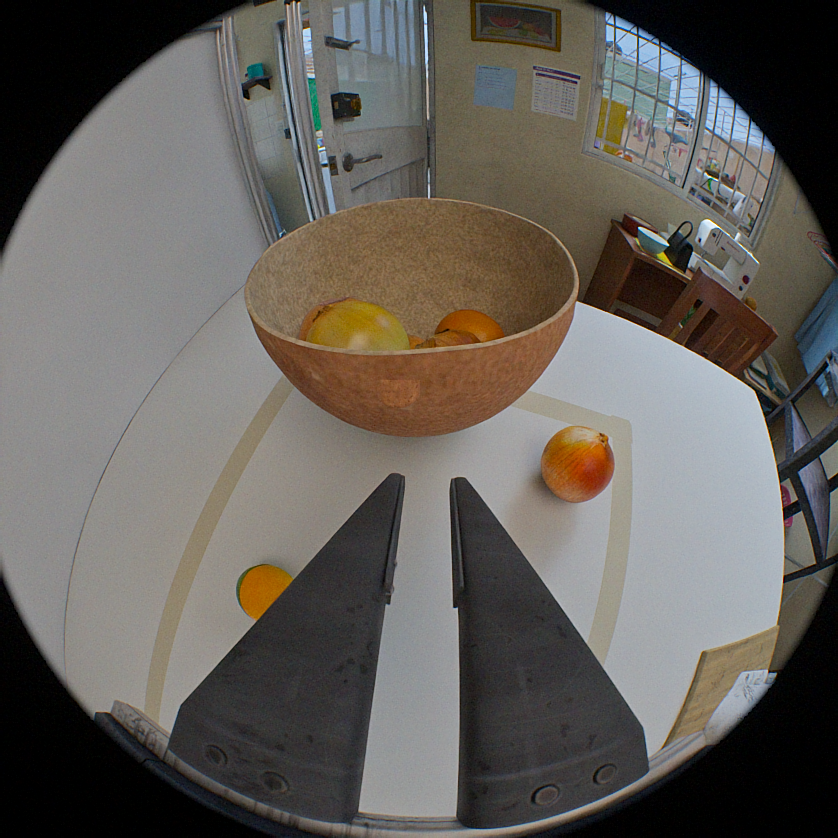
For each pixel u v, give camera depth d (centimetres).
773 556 14.9
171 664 14.8
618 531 24.1
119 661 11.5
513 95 63.0
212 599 20.8
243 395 35.2
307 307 28.6
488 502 27.0
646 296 117.7
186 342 43.0
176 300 37.3
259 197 42.4
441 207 27.6
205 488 27.8
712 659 10.6
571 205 101.6
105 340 24.9
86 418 23.7
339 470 29.3
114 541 22.1
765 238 40.1
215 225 38.2
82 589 15.7
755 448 26.6
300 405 34.0
